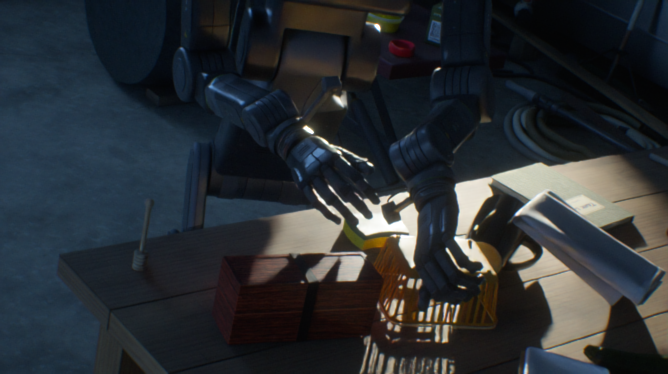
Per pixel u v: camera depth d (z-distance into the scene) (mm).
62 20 4910
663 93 5599
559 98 5174
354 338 1699
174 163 3992
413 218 2058
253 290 1590
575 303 1911
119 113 4245
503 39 5826
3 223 3450
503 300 1875
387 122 3912
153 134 4152
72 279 1716
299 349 1648
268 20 2183
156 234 3567
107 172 3844
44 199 3616
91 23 4478
